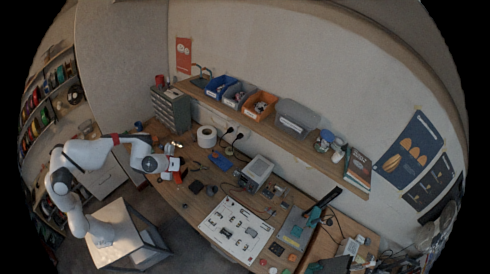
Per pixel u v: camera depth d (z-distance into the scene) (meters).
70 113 0.885
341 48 0.473
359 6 0.264
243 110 0.699
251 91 0.735
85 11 0.280
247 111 0.685
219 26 0.728
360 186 0.495
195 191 0.895
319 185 0.931
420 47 0.171
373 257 0.606
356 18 0.355
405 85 0.357
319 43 0.517
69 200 0.316
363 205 0.773
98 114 0.833
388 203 0.636
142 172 0.576
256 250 0.709
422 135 0.369
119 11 0.525
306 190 1.027
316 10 0.433
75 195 0.419
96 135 1.111
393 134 0.490
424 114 0.329
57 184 0.212
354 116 0.590
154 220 1.454
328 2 0.375
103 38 0.563
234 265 1.286
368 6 0.219
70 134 0.961
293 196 0.988
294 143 0.627
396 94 0.407
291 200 0.965
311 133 0.698
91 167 0.363
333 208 0.907
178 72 1.169
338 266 0.467
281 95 0.773
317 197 0.996
